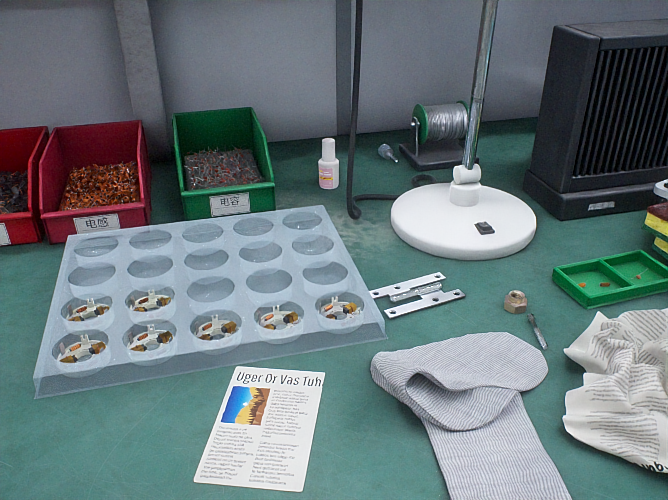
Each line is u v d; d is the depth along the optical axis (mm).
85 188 733
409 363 436
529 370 478
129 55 779
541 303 561
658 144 688
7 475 400
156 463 408
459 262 623
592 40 603
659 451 403
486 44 579
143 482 395
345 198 753
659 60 635
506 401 435
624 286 571
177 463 408
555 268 585
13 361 497
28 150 768
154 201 749
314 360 496
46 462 409
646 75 644
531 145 902
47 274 609
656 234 613
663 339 454
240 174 767
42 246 656
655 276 593
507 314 547
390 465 405
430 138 822
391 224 694
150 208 723
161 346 503
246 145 845
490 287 584
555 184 694
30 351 508
